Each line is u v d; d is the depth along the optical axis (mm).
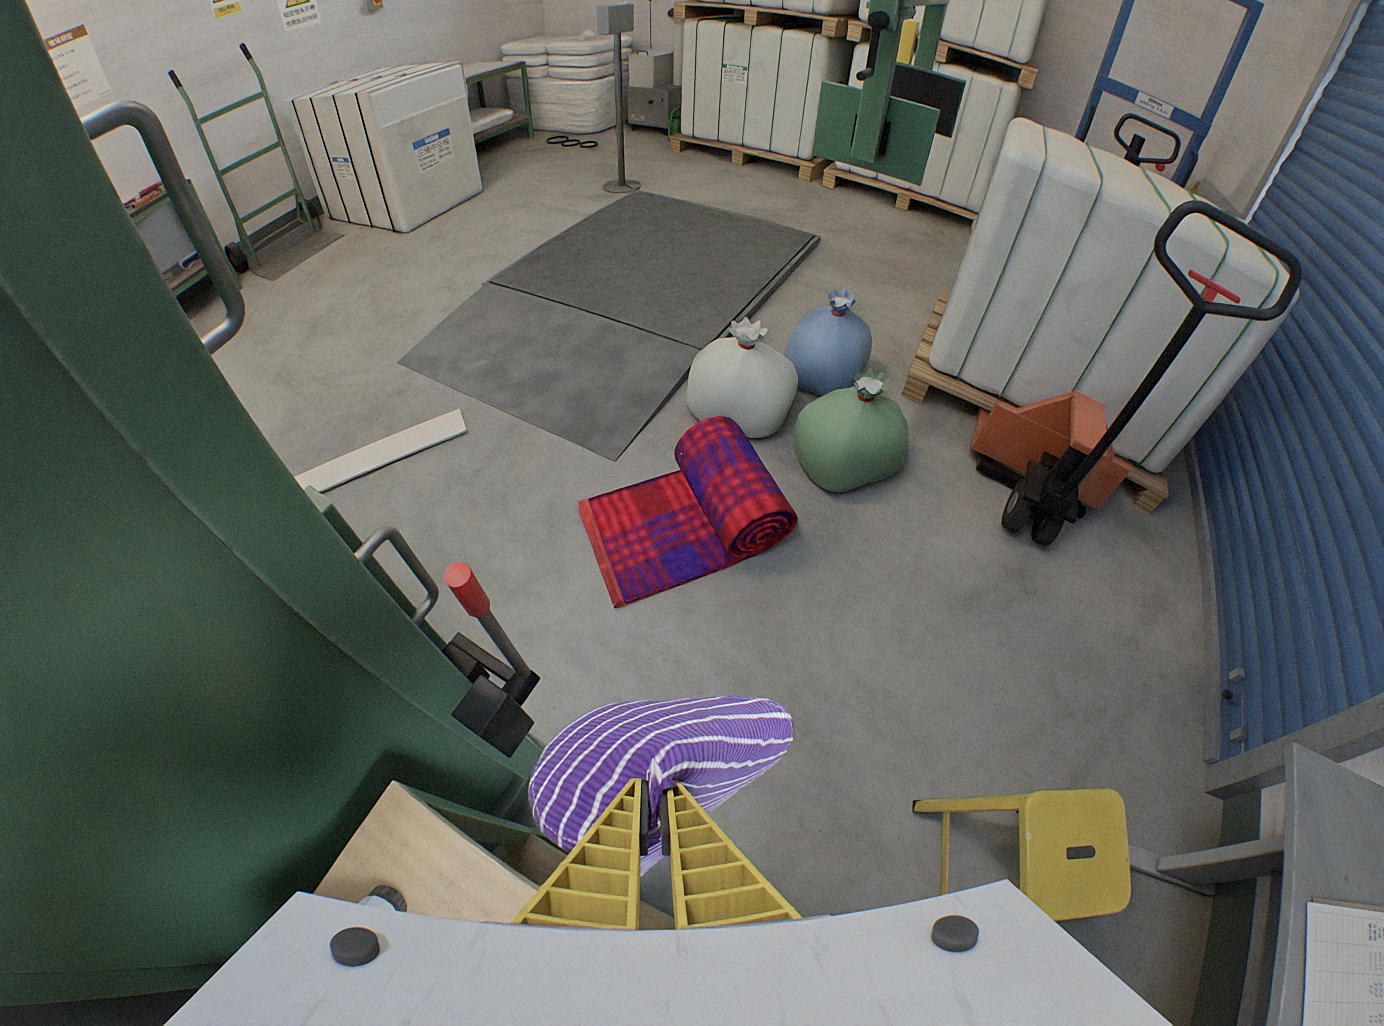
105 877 269
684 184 3376
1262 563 1346
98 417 224
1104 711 1363
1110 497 1879
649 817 135
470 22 3377
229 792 408
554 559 1615
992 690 1414
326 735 536
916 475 1882
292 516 382
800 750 1314
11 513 182
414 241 2863
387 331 2292
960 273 1715
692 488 1659
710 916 87
